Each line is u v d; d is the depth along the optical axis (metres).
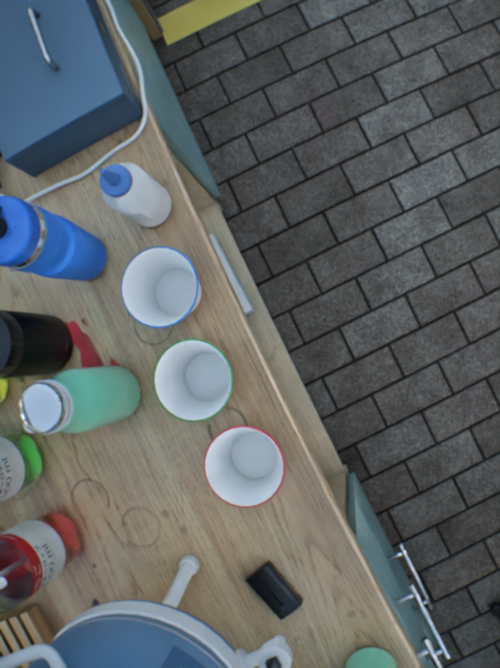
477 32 1.763
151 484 0.796
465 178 1.738
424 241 1.725
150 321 0.737
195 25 1.764
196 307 0.811
